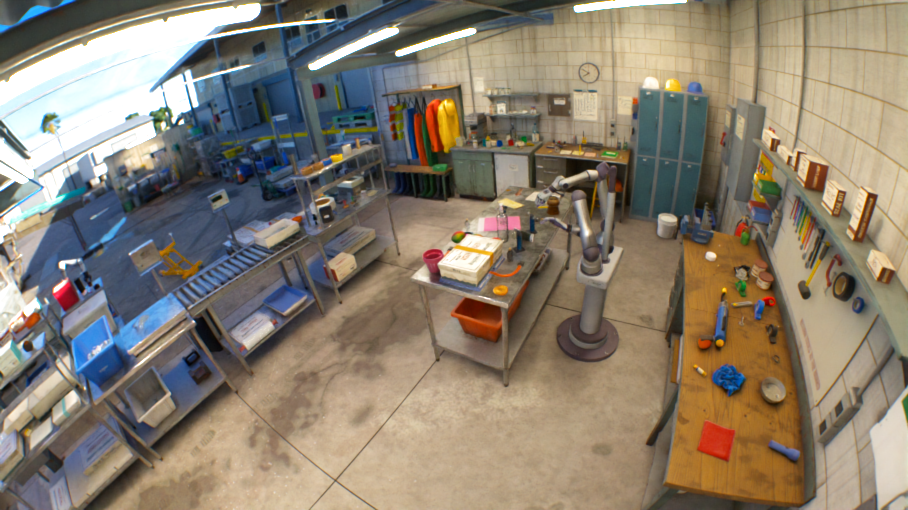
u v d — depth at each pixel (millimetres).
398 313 3397
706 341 1406
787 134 1567
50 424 1163
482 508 1706
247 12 1153
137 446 2011
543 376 2518
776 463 814
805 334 1109
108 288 4672
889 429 294
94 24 594
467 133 5658
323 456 2097
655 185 4017
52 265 6687
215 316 2410
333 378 2739
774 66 1662
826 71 925
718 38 2935
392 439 2201
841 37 696
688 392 1257
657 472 1505
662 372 2308
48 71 538
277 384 2707
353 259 3720
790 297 1371
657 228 4136
